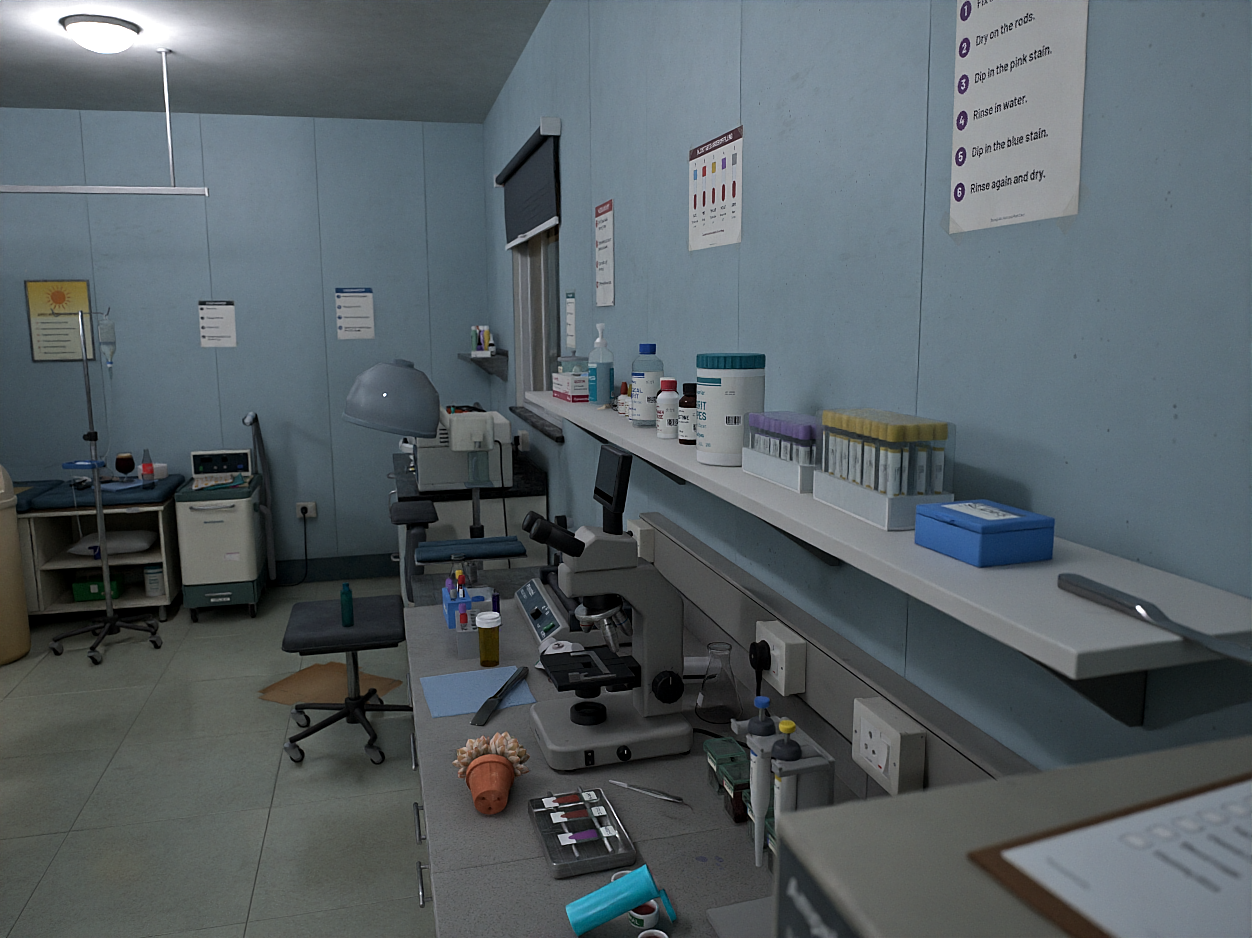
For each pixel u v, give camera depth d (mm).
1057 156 901
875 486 1008
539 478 3837
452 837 1233
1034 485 960
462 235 5423
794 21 1440
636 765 1431
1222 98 721
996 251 1000
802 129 1434
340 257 5267
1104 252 850
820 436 1170
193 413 5189
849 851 401
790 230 1494
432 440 3654
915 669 1197
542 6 3344
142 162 4932
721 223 1784
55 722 3564
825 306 1390
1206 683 763
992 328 1014
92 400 5044
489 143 5109
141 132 4909
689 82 1921
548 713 1516
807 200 1430
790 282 1503
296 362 5291
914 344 1164
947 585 764
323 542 5482
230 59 3954
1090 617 678
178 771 3173
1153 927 340
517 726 1572
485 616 1852
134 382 5086
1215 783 447
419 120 5243
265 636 4547
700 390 1396
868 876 383
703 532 1975
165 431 5165
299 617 3312
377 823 2841
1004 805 437
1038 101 923
